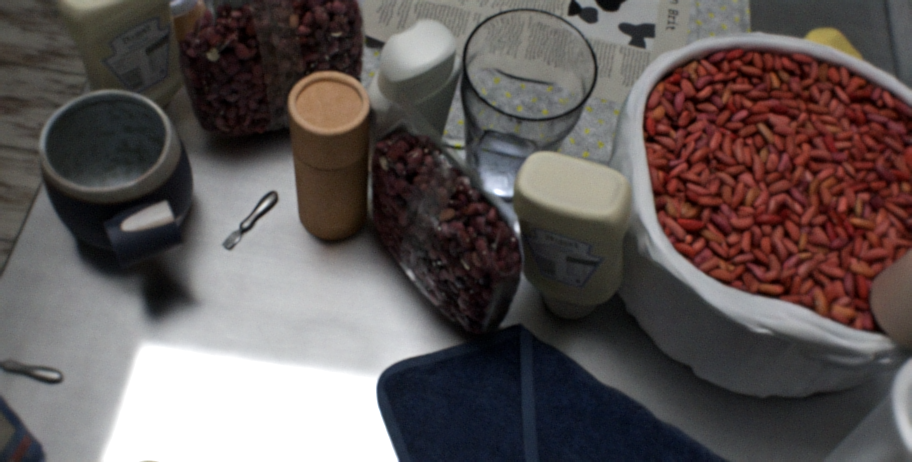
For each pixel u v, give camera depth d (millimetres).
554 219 553
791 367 595
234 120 691
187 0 685
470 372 636
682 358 629
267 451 599
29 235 664
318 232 678
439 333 654
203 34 625
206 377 621
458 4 812
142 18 622
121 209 601
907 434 484
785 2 861
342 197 639
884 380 667
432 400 621
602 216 539
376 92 595
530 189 554
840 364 566
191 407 610
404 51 564
